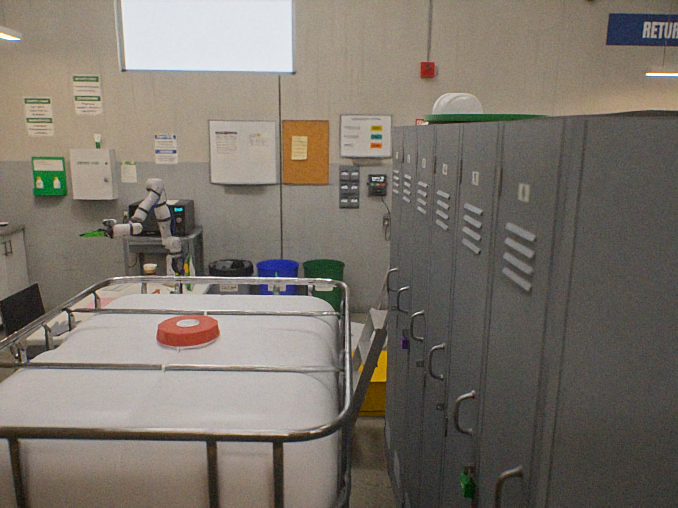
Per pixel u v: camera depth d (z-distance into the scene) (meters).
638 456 0.956
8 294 5.025
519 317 1.040
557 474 0.955
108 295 3.617
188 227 5.042
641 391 0.928
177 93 5.099
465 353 1.404
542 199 0.935
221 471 1.233
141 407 1.335
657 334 0.907
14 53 4.954
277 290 2.361
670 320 0.903
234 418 1.298
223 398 1.382
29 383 1.451
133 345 1.712
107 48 4.984
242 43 5.121
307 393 1.435
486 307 1.235
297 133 5.220
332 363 1.834
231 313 2.008
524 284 1.007
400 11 5.040
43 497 1.241
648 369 0.920
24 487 1.220
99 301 2.236
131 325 1.885
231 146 5.215
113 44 4.979
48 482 1.235
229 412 1.318
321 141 5.247
